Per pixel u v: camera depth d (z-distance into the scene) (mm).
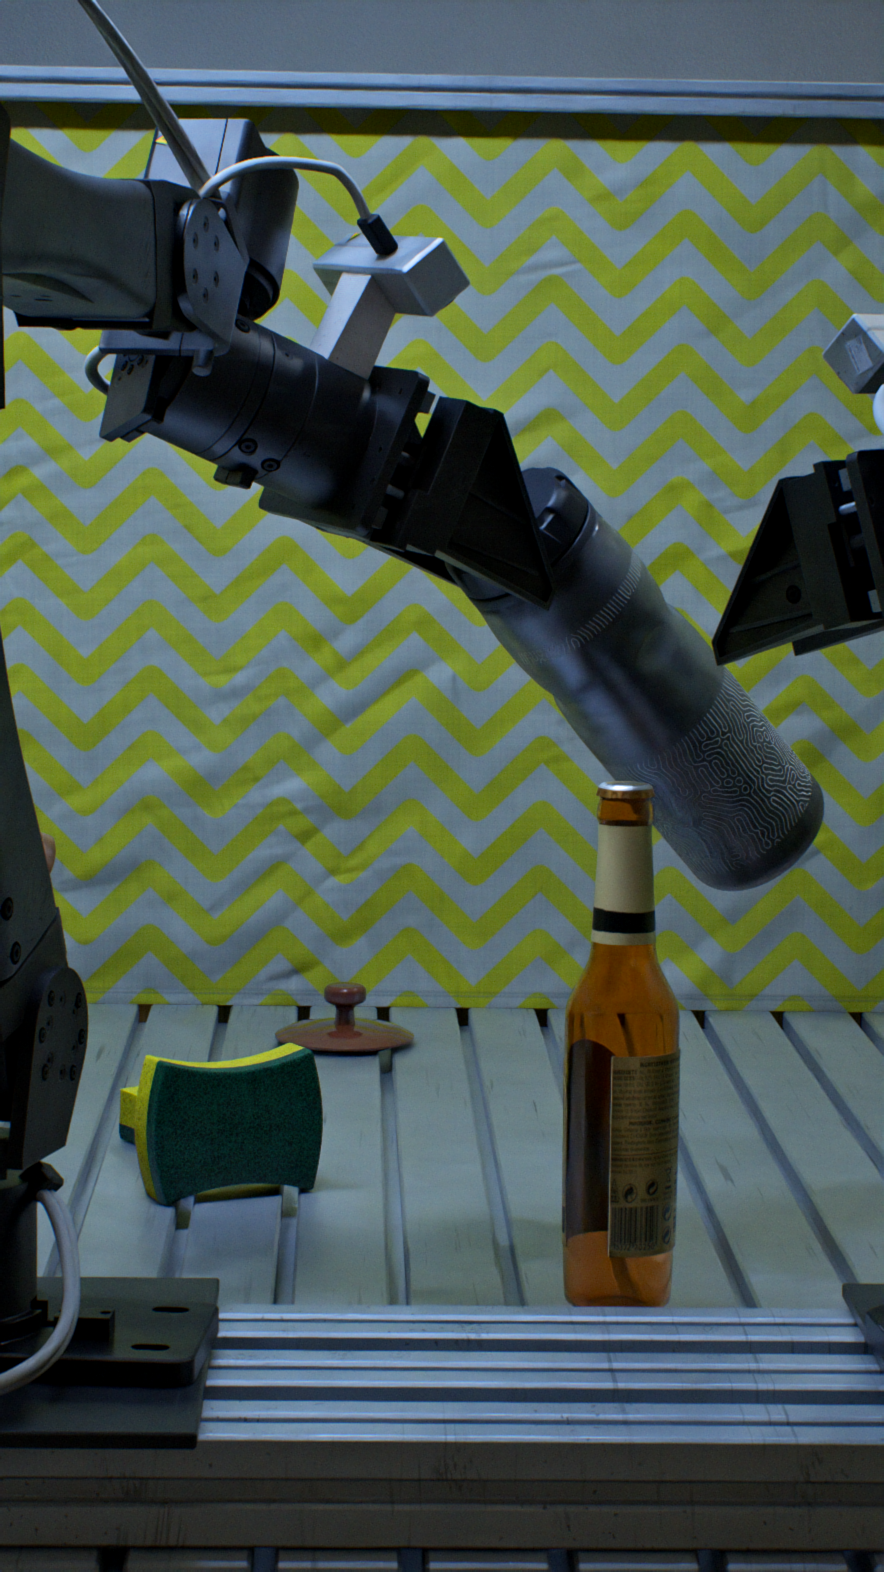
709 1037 2045
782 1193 1599
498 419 1361
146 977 2058
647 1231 1370
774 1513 1099
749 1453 1096
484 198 2006
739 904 2065
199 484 2022
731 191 2010
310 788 2047
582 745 2049
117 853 2048
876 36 2529
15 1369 1083
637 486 2031
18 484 2018
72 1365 1123
